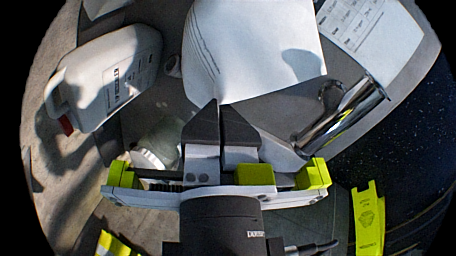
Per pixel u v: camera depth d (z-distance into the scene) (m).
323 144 0.217
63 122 0.177
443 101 0.639
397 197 1.424
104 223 0.622
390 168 1.251
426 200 1.249
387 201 1.519
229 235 0.080
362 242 1.132
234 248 0.076
